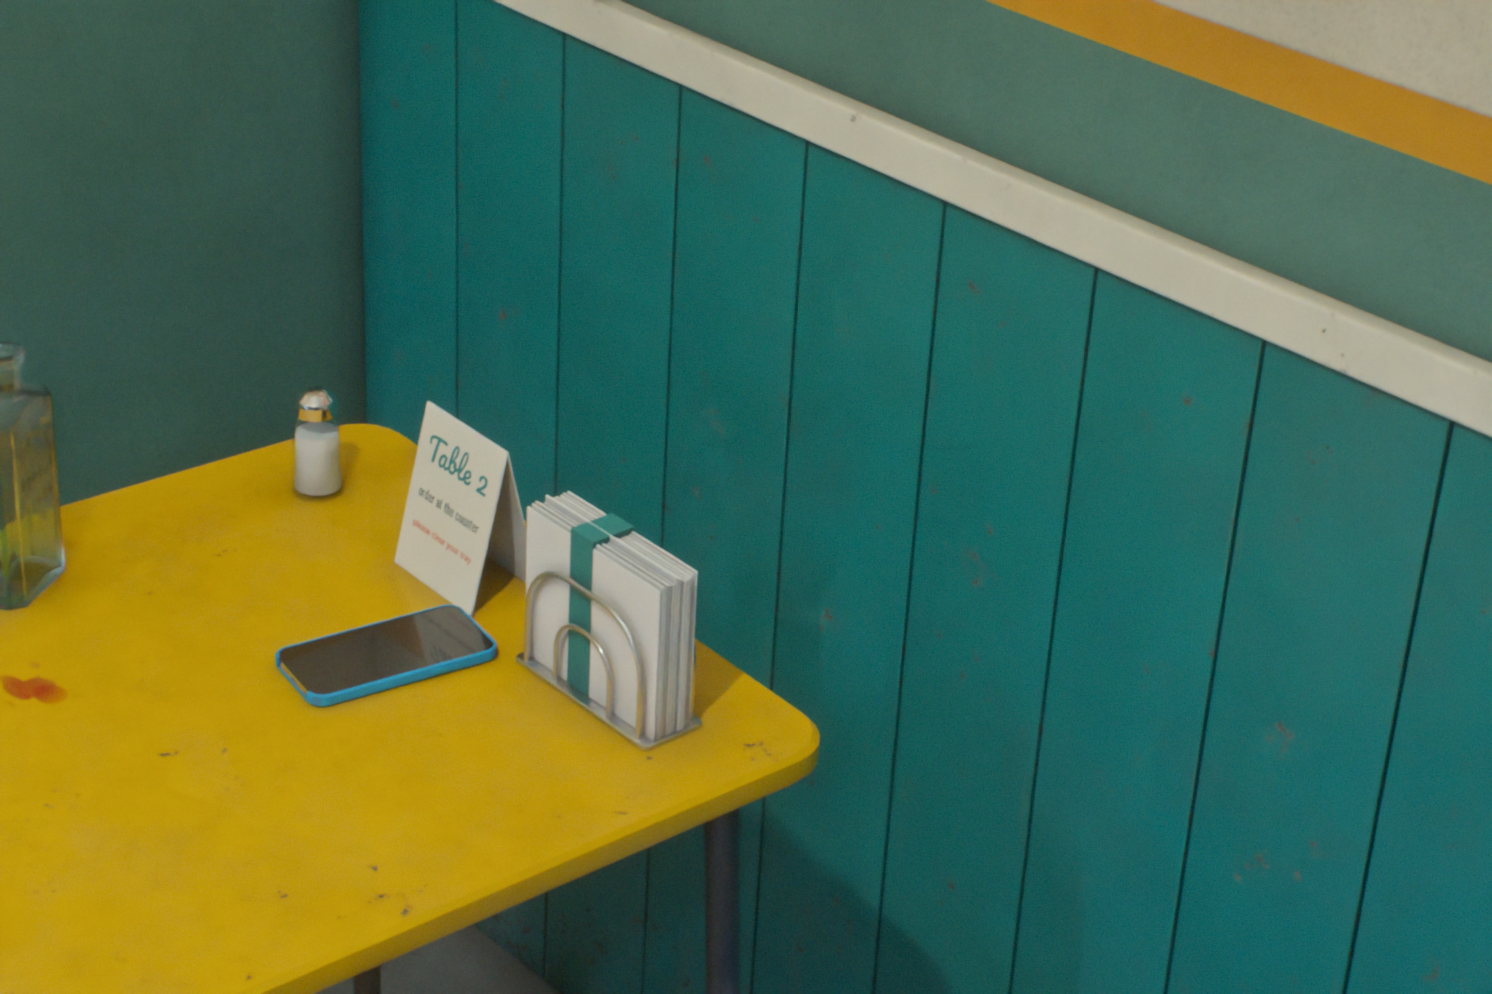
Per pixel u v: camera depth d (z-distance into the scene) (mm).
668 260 2326
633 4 2280
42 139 2394
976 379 2088
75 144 2418
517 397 2551
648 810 1831
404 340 2666
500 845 1789
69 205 2437
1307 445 1868
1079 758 2125
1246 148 1848
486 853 1780
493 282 2527
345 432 2284
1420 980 1933
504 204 2479
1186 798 2051
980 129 2026
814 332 2212
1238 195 1865
